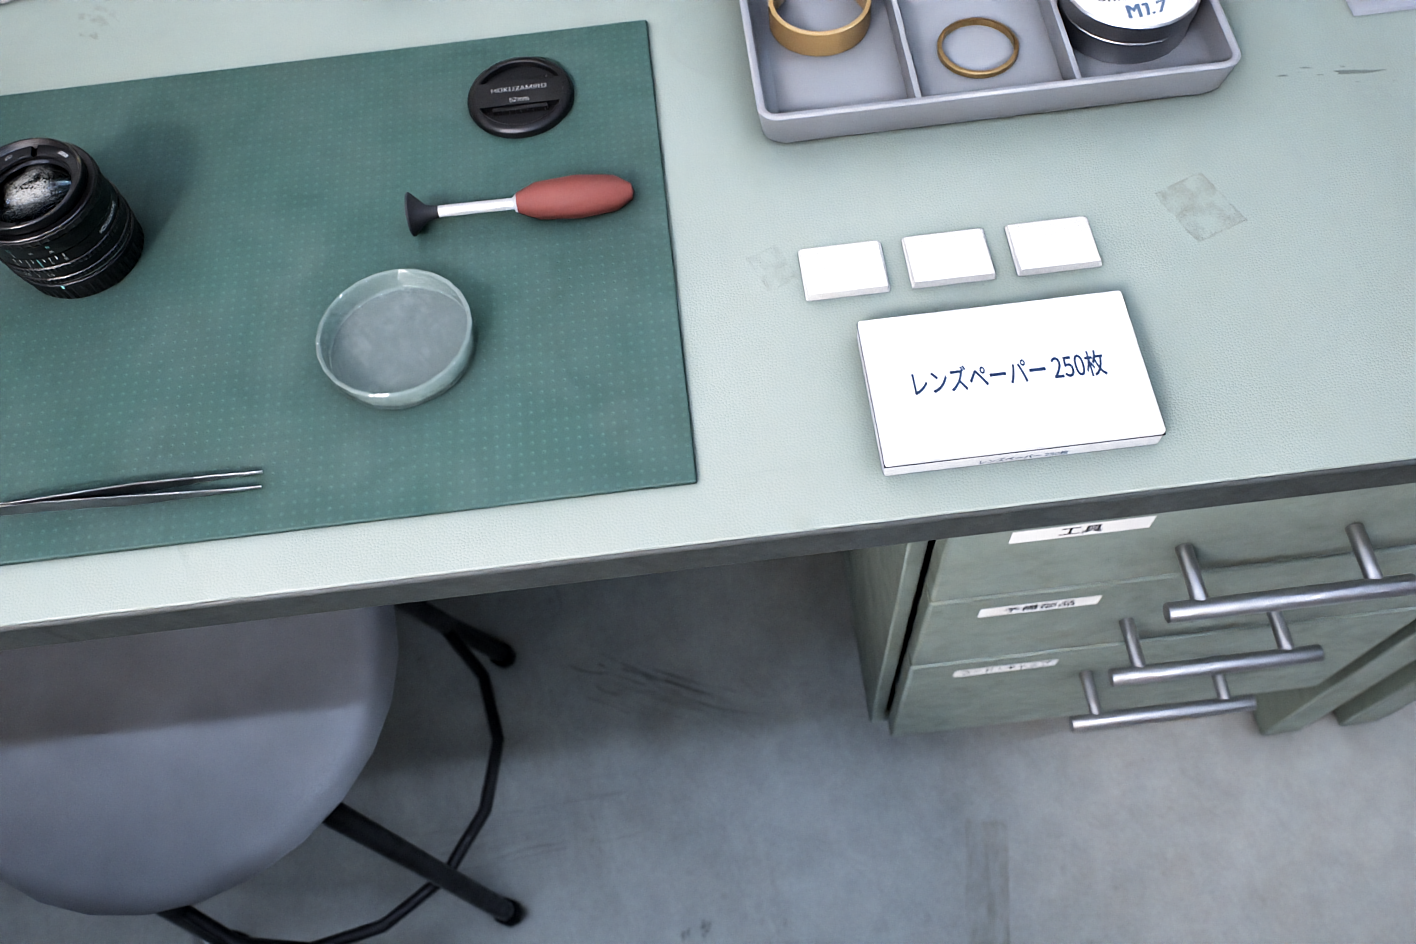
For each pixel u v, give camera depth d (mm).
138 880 742
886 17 636
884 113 586
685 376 540
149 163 618
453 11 663
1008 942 1134
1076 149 593
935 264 559
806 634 1288
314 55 653
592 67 633
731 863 1181
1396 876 1143
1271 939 1123
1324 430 513
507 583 518
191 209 602
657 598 1317
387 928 1007
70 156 553
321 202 599
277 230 592
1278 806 1179
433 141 615
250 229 594
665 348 547
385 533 514
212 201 604
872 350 528
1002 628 770
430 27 658
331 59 646
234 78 644
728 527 507
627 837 1198
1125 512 521
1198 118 598
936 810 1194
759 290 563
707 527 507
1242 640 862
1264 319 541
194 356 559
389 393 544
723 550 510
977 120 605
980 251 562
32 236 534
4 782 775
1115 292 536
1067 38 600
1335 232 561
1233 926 1130
